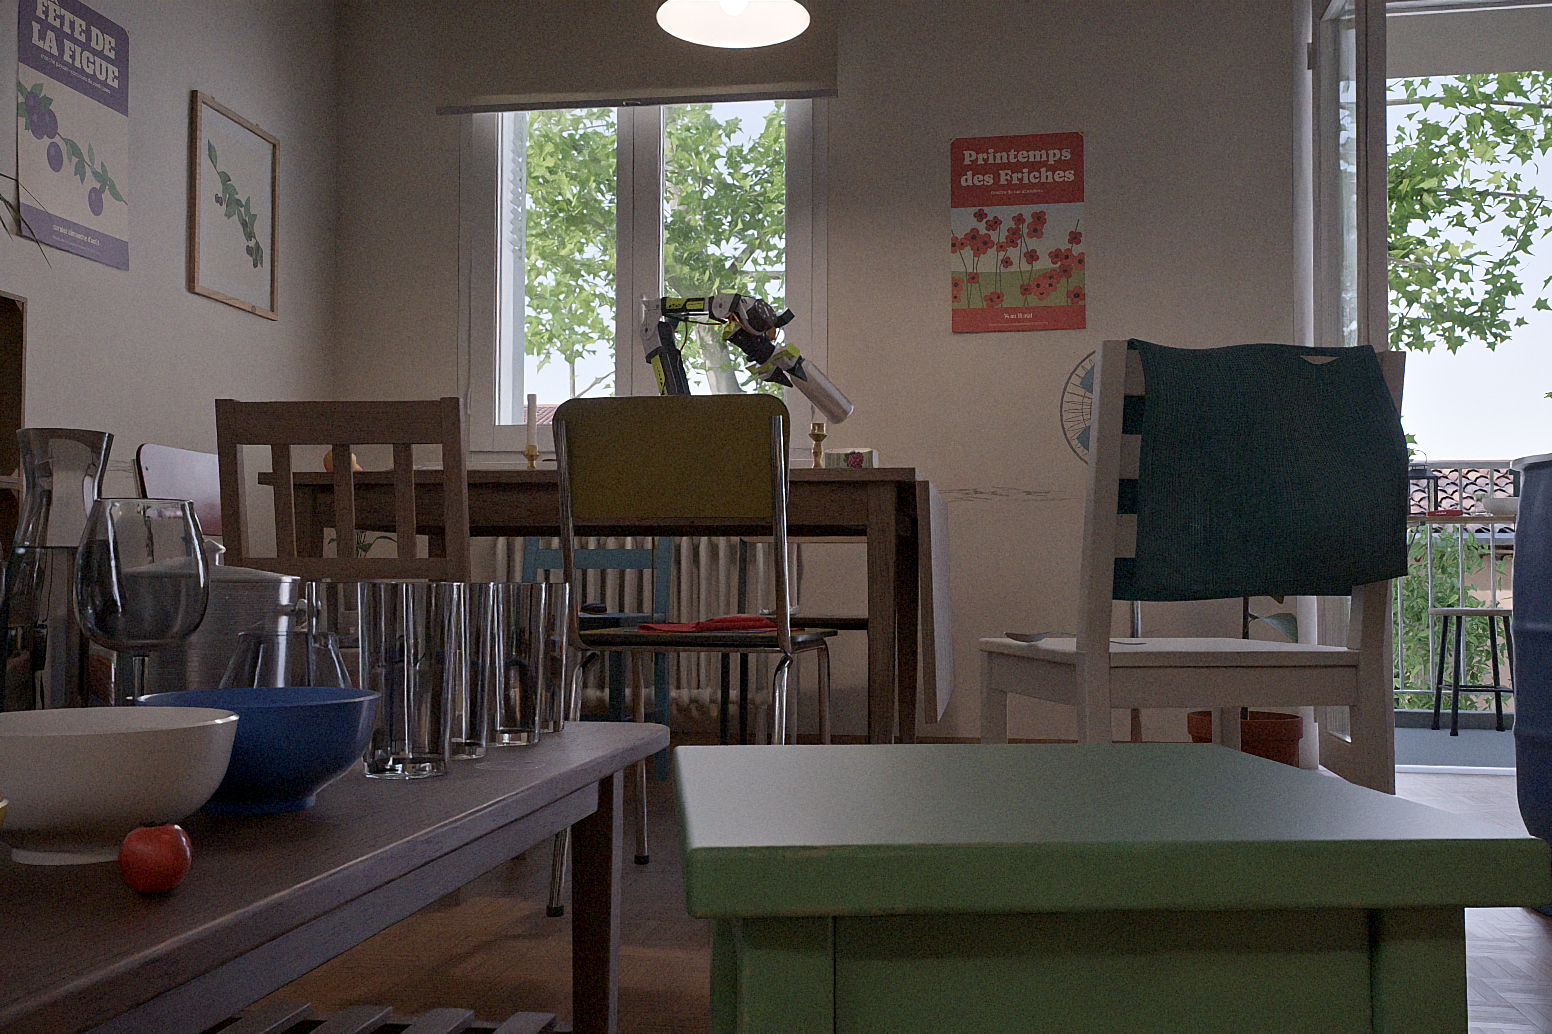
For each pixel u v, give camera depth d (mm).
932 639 2667
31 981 504
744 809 559
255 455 4244
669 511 2367
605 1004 1318
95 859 711
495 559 4623
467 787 967
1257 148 4327
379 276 4723
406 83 4738
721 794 598
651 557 3963
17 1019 472
